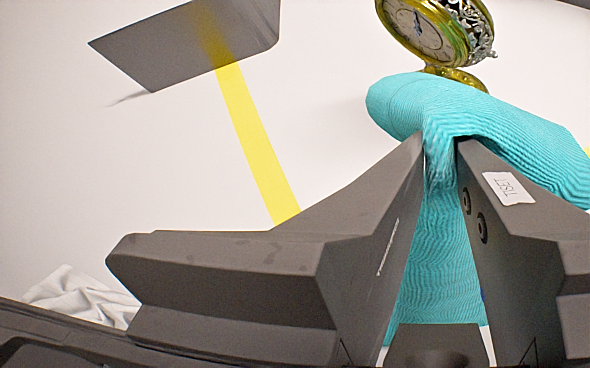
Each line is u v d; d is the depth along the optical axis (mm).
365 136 311
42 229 290
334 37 368
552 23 349
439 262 143
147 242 50
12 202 307
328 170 299
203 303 52
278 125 325
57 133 346
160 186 305
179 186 303
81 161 326
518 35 346
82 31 421
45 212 299
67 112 358
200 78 361
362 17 378
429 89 138
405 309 177
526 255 59
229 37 337
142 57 317
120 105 355
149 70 332
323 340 50
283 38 375
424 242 136
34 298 229
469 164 97
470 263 155
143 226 287
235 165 309
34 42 425
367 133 312
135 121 343
